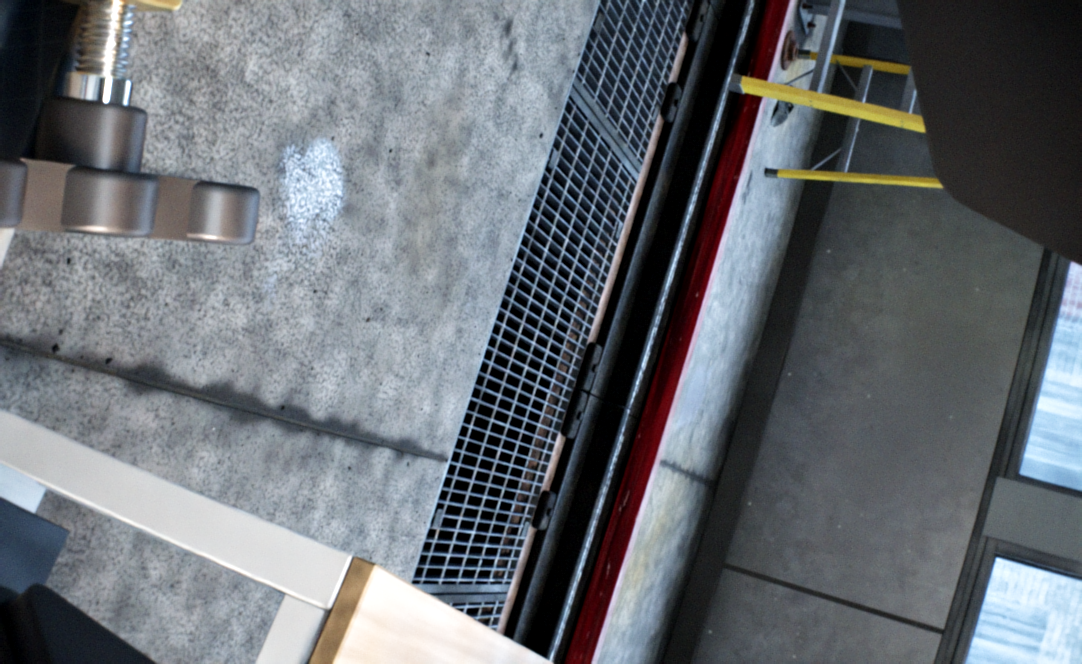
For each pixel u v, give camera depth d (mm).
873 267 5202
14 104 205
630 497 3548
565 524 3203
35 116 202
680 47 3220
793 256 5286
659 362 3613
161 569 1628
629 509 3540
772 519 5103
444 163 2126
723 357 4640
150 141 1402
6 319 1251
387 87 1881
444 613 688
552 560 3183
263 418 1787
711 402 4641
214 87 1488
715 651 5052
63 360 1359
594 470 3210
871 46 5435
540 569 3107
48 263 1292
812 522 5042
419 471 2346
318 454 1966
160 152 1425
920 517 4891
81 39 206
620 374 3247
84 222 188
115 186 190
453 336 2340
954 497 4862
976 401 4920
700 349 4255
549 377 3193
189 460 1635
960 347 4994
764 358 5226
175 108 1429
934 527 4862
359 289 1961
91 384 1409
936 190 5181
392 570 2340
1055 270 4930
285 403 1835
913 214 5193
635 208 3198
